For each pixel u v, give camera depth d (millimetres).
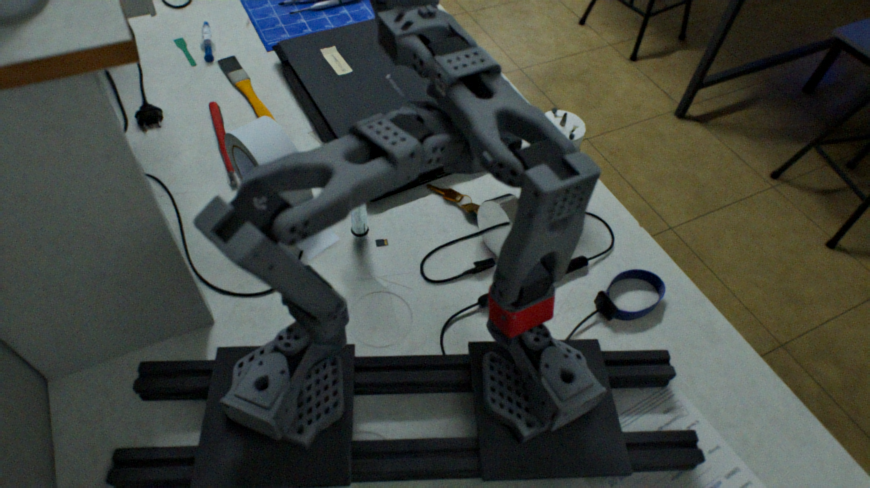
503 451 512
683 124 2089
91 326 538
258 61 913
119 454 500
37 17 369
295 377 484
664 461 519
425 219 725
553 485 531
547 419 496
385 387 569
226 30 962
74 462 524
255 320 624
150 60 901
